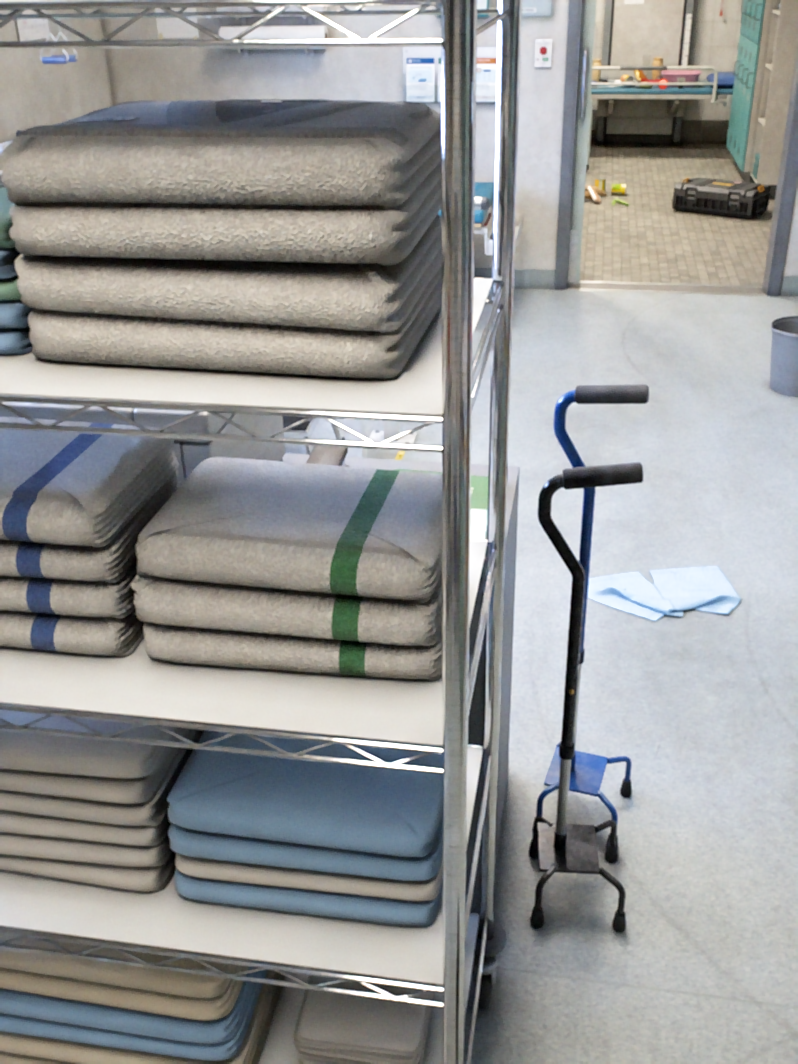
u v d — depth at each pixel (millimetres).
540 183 5415
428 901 1274
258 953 1254
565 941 1932
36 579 1161
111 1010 1413
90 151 896
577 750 2393
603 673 2646
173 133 900
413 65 5239
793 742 2404
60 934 1404
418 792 1269
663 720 2480
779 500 3453
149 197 896
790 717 2482
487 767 1535
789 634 2781
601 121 9696
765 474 3625
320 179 860
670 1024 1779
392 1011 1486
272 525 1129
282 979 1624
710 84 8700
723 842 2139
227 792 1275
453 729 1012
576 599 1715
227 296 922
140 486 1182
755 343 4822
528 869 2085
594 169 8707
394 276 927
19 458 1194
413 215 937
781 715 2489
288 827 1235
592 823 2192
